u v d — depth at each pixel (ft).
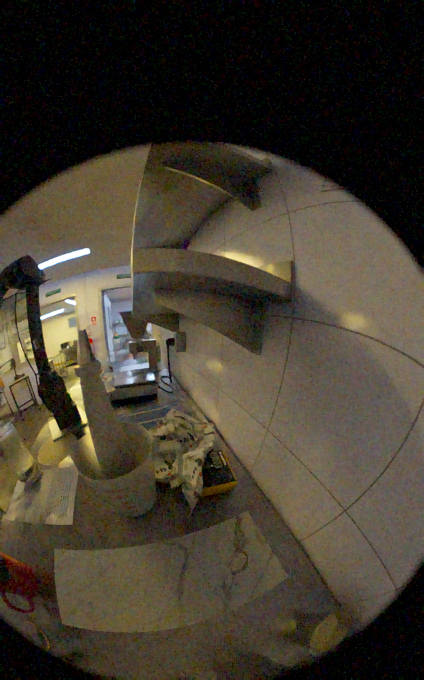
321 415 0.533
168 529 0.768
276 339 0.688
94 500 0.876
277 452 0.840
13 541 0.374
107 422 0.568
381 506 0.210
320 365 0.491
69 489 0.906
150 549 0.649
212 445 1.270
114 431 0.605
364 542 0.223
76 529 0.666
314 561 0.464
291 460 0.735
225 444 1.398
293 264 0.392
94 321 7.377
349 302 0.260
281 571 0.476
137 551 0.630
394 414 0.205
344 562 0.274
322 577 0.355
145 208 0.466
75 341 16.546
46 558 0.418
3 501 2.310
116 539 0.675
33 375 7.201
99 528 0.713
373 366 0.263
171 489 1.012
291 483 0.737
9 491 2.741
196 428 1.512
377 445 0.277
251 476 1.130
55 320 14.647
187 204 0.460
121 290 11.641
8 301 3.399
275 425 0.833
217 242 0.768
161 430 1.345
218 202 0.409
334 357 0.416
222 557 0.613
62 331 16.019
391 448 0.216
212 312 0.683
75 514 0.753
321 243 0.200
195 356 1.805
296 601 0.281
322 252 0.229
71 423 1.551
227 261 0.361
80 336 0.405
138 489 0.769
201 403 1.904
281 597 0.338
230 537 0.712
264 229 0.380
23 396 7.426
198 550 0.656
